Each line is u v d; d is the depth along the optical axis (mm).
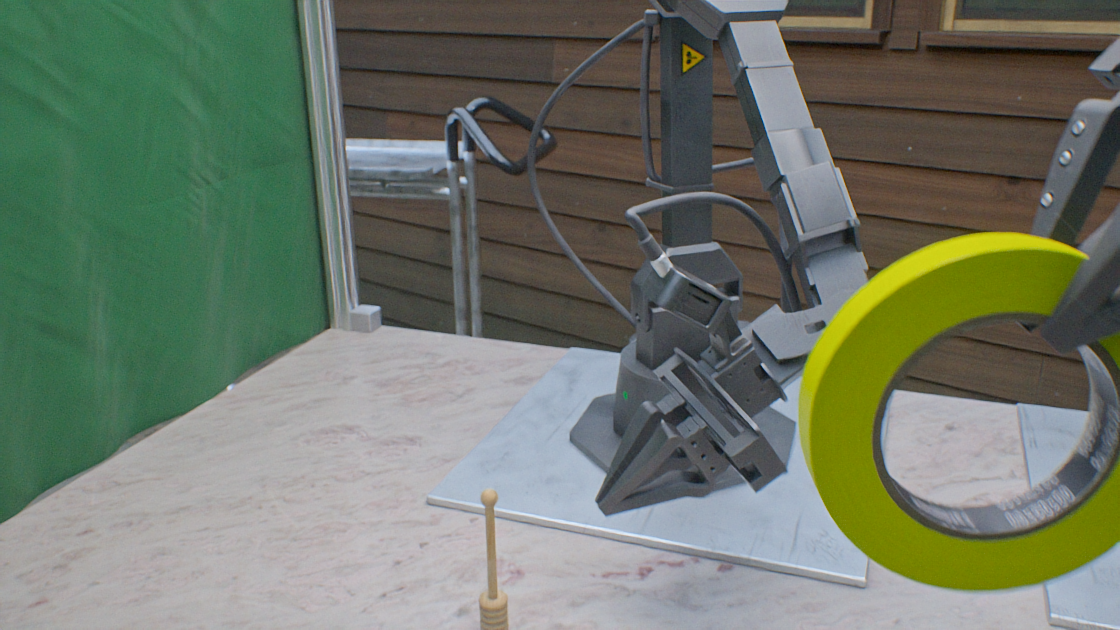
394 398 1047
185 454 933
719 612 692
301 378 1103
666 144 841
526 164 2027
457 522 810
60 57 840
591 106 2683
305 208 1187
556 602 706
